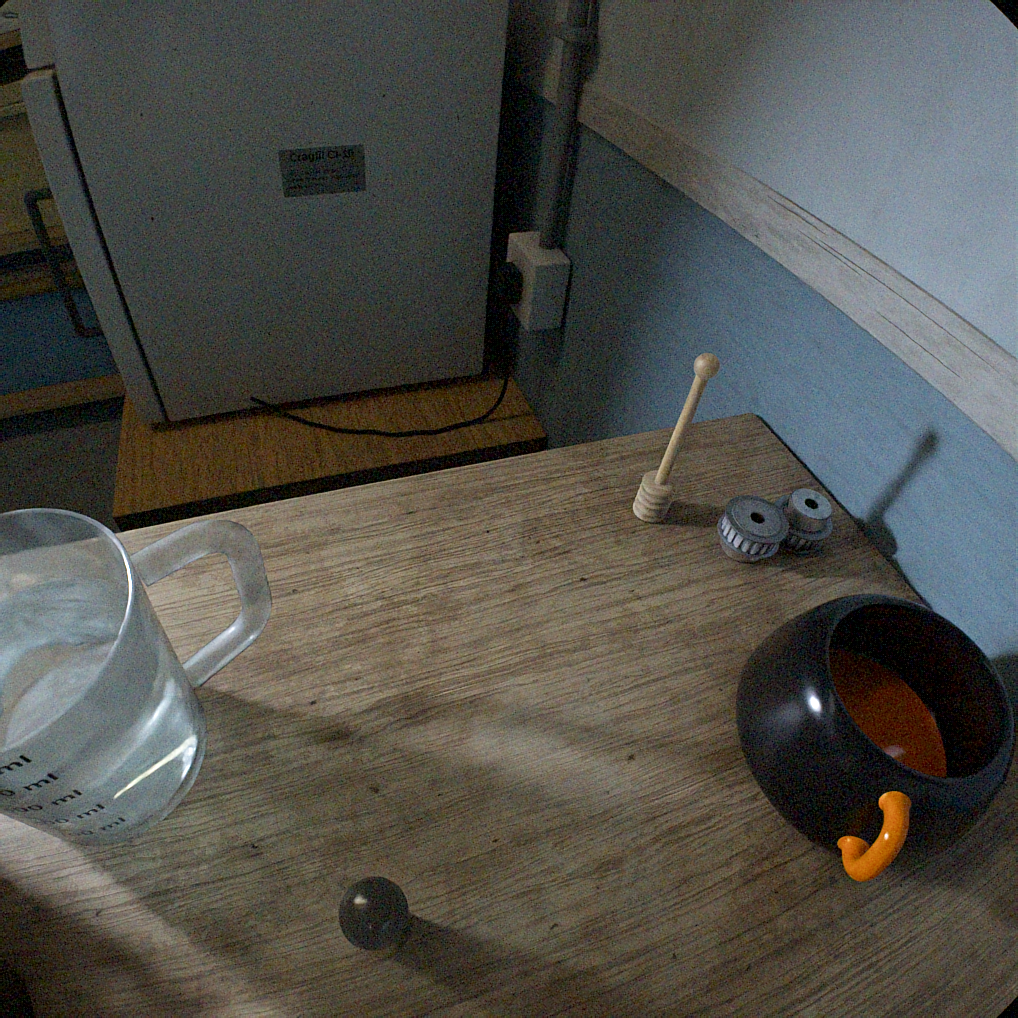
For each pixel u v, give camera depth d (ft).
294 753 0.833
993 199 0.829
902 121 0.936
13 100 3.456
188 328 2.286
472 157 2.188
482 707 0.902
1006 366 0.863
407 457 2.583
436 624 0.991
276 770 0.815
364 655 0.944
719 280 1.493
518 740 0.872
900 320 1.027
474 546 1.107
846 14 0.963
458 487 1.206
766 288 1.349
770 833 0.803
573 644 0.986
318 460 2.529
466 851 0.767
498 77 2.006
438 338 2.719
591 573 1.086
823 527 1.139
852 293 1.112
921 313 0.985
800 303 1.265
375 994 0.649
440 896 0.728
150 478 2.389
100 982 0.616
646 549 1.134
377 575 1.048
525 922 0.715
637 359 1.932
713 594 1.076
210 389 2.511
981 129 0.810
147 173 1.847
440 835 0.778
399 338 2.651
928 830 0.671
